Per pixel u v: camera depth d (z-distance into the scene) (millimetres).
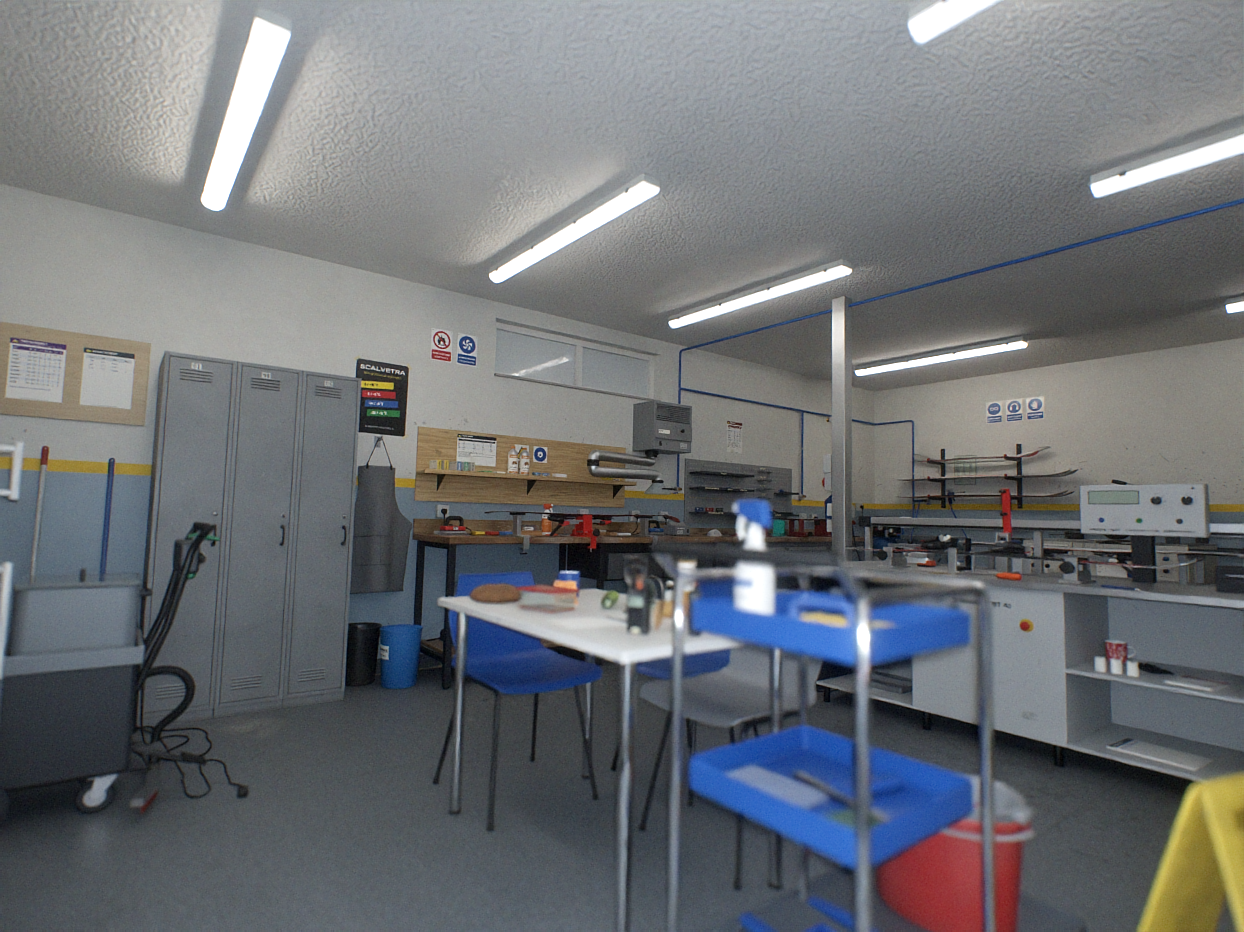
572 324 5287
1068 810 2470
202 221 3627
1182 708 3002
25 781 2120
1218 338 5364
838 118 2557
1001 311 4820
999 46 2151
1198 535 2950
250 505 3427
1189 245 3622
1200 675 2828
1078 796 2601
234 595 3366
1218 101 2400
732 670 2462
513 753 2915
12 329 3247
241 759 2769
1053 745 2943
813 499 7089
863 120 2566
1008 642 3077
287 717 3337
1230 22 2025
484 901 1801
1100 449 6046
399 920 1709
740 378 6468
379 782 2570
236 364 3416
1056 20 2035
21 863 1933
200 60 2314
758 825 2288
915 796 1334
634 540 4786
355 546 4136
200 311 3742
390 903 1781
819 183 3054
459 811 2321
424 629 4447
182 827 2173
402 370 4431
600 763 2823
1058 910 1543
